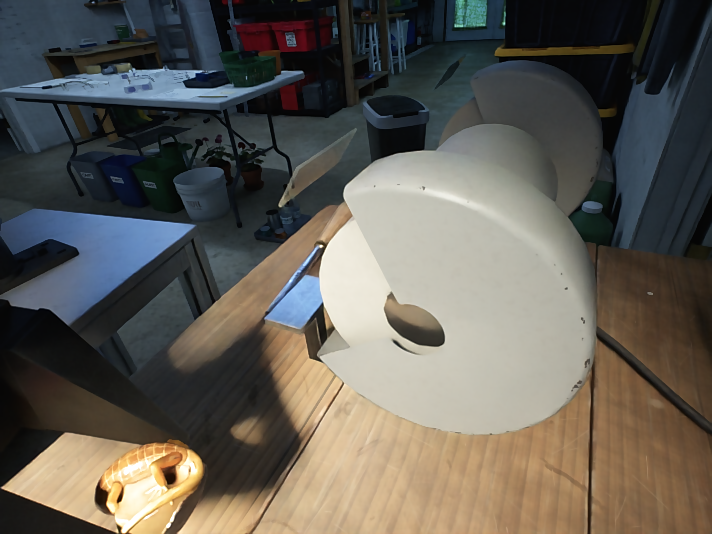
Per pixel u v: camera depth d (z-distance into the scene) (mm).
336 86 4543
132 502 186
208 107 1997
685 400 338
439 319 236
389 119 2132
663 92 1588
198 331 453
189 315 1831
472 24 8199
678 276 467
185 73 2764
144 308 1899
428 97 4791
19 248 644
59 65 4093
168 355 426
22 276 558
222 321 464
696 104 1224
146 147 4007
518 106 413
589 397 347
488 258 200
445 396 269
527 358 223
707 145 1255
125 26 4490
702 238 1425
